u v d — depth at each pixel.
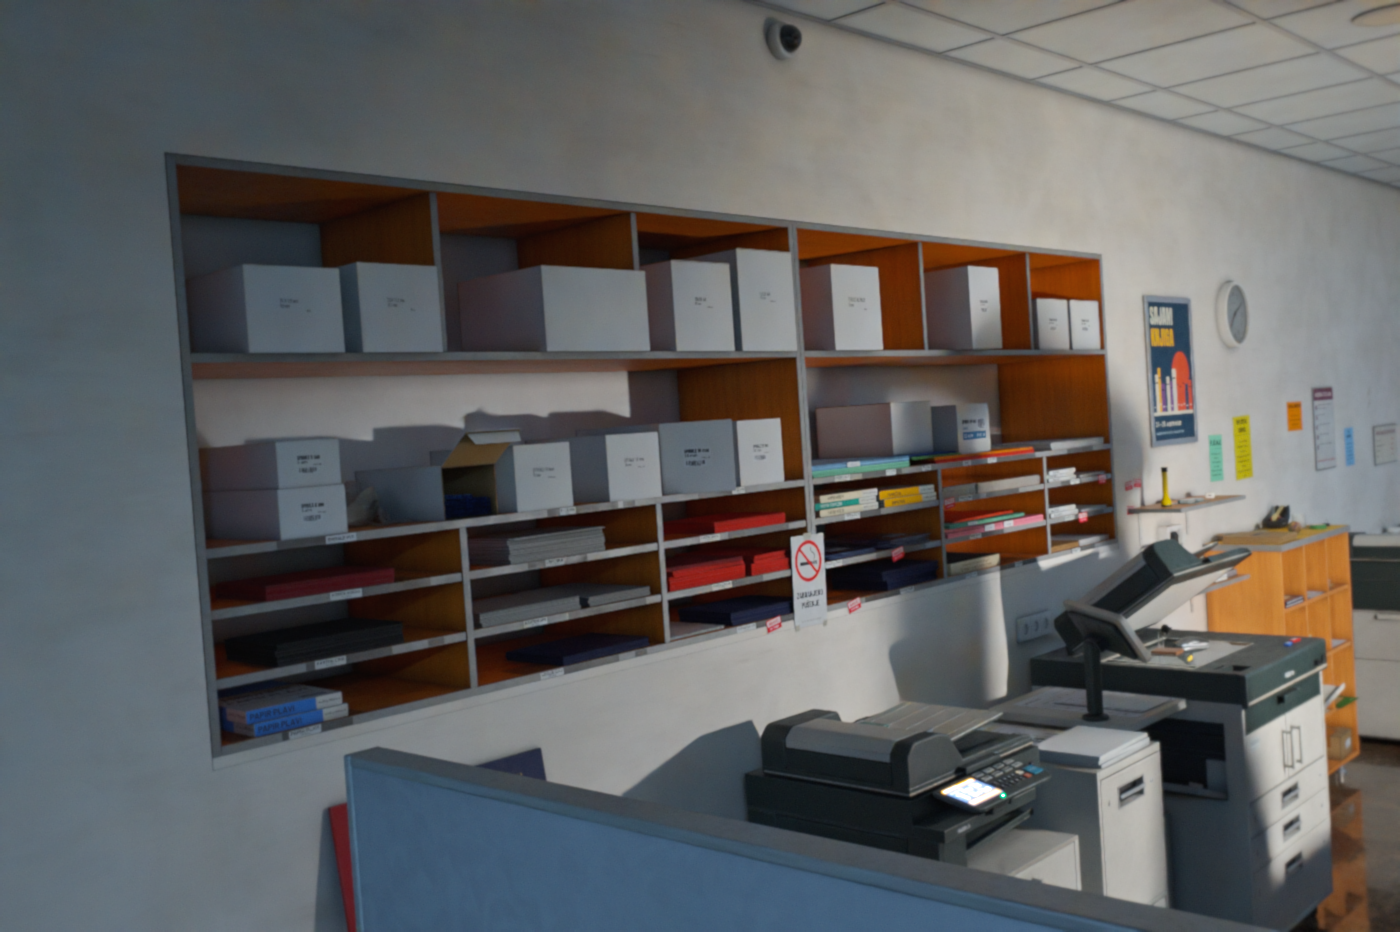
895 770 3.151
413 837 0.900
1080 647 4.464
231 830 2.543
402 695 2.935
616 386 3.976
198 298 2.705
